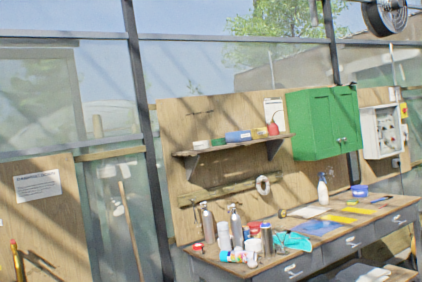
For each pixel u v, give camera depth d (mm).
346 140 2908
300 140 2797
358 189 2938
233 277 1890
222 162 2508
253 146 2669
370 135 3316
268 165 2743
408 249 3810
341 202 2885
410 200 2665
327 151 2761
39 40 1984
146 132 2228
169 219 4824
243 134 2382
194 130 2394
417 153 6975
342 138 2863
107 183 3833
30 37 1917
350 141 2936
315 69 8497
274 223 2569
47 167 1889
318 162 3057
